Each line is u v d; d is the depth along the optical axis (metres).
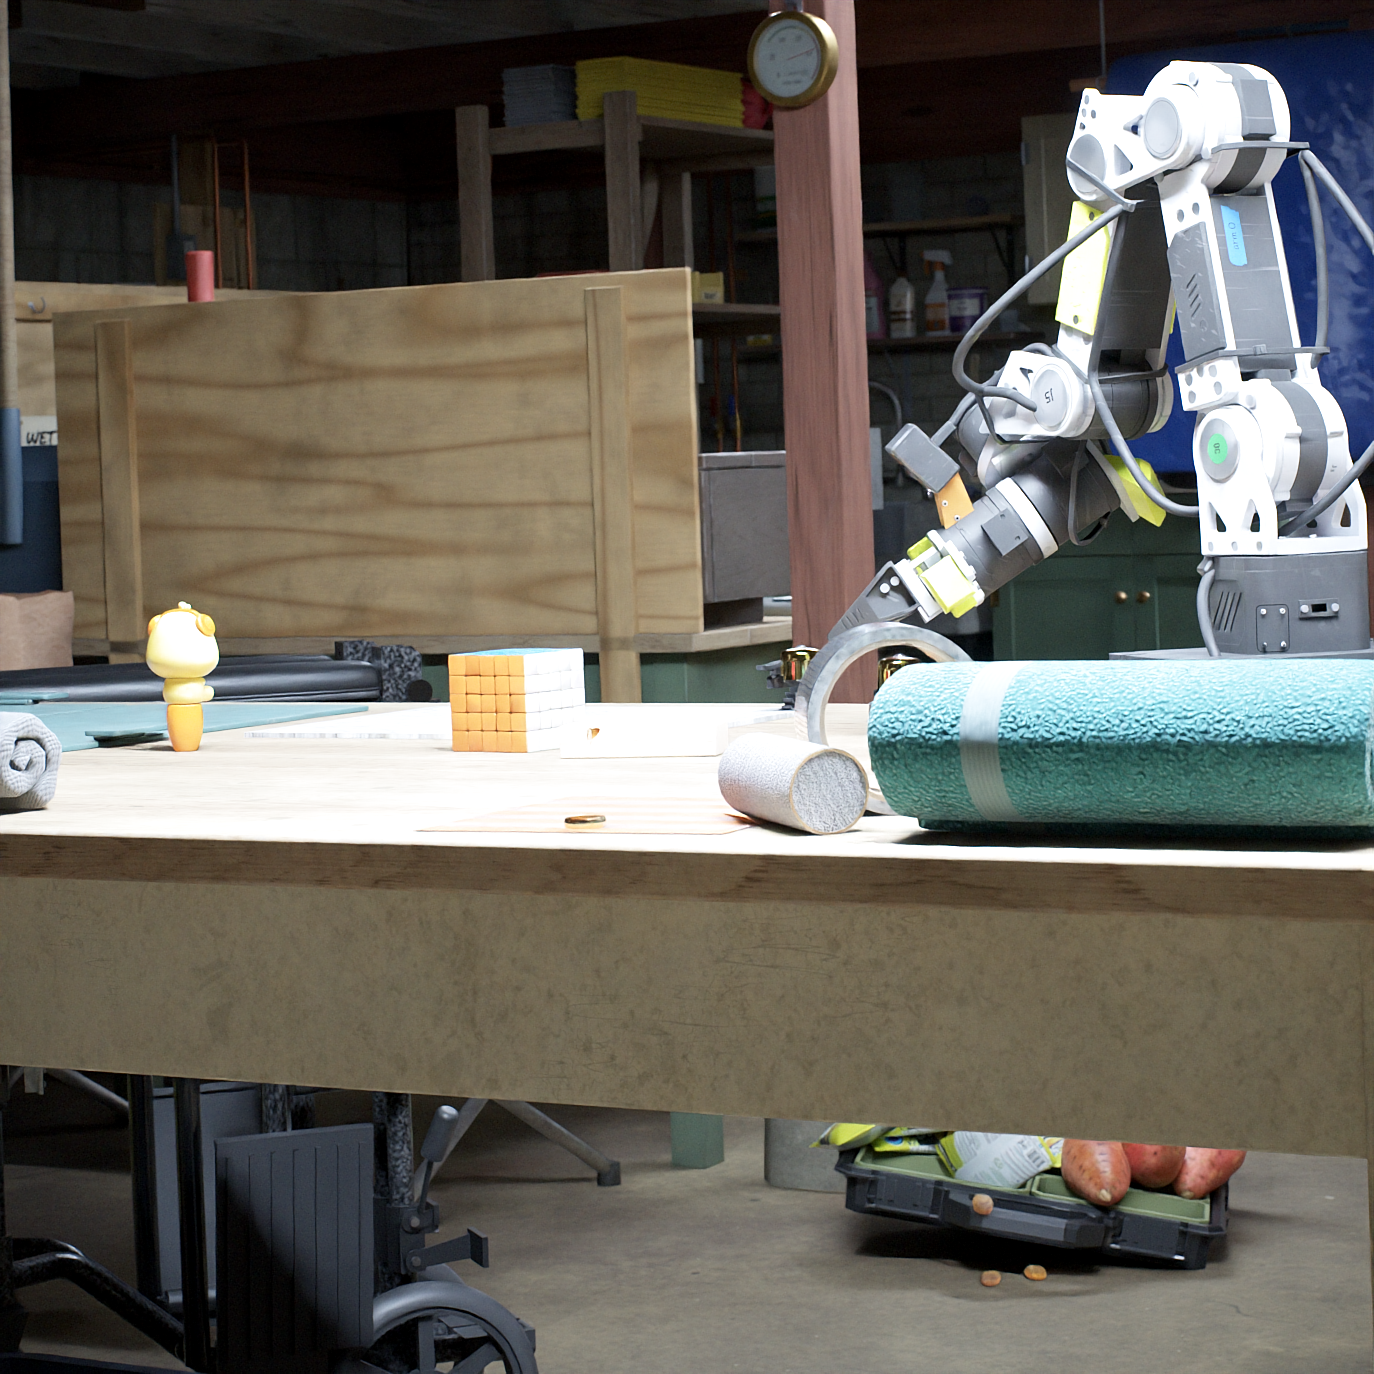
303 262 10.667
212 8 8.233
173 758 2.289
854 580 4.842
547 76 7.720
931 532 2.262
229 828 1.818
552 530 5.029
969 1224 4.190
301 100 9.108
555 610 5.032
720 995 1.698
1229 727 1.548
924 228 10.079
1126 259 2.180
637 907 1.720
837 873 1.612
